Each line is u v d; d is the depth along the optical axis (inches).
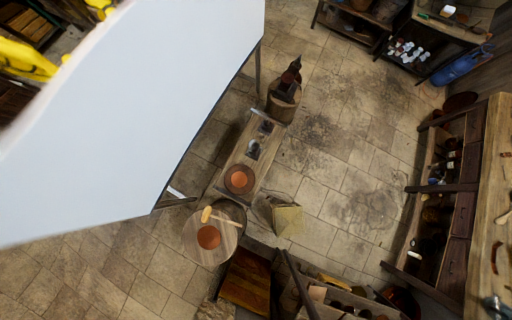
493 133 40.36
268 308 39.84
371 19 67.46
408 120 77.00
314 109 78.27
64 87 12.06
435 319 46.54
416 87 81.42
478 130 44.24
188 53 25.07
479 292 31.42
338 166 72.48
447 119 58.14
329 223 67.64
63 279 62.20
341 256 64.56
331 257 64.60
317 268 59.63
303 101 79.20
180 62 24.58
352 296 44.15
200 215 45.63
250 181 49.15
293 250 65.57
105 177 21.24
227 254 43.41
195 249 43.72
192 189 71.19
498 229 34.17
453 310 33.44
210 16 24.60
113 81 16.34
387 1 57.83
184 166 73.30
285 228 52.96
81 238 66.42
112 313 59.40
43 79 31.70
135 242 66.48
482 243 33.68
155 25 17.27
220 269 51.89
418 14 53.16
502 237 33.76
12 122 57.68
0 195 11.19
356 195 69.72
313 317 26.97
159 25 17.74
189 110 33.78
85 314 59.19
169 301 61.25
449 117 56.83
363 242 65.48
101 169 20.05
